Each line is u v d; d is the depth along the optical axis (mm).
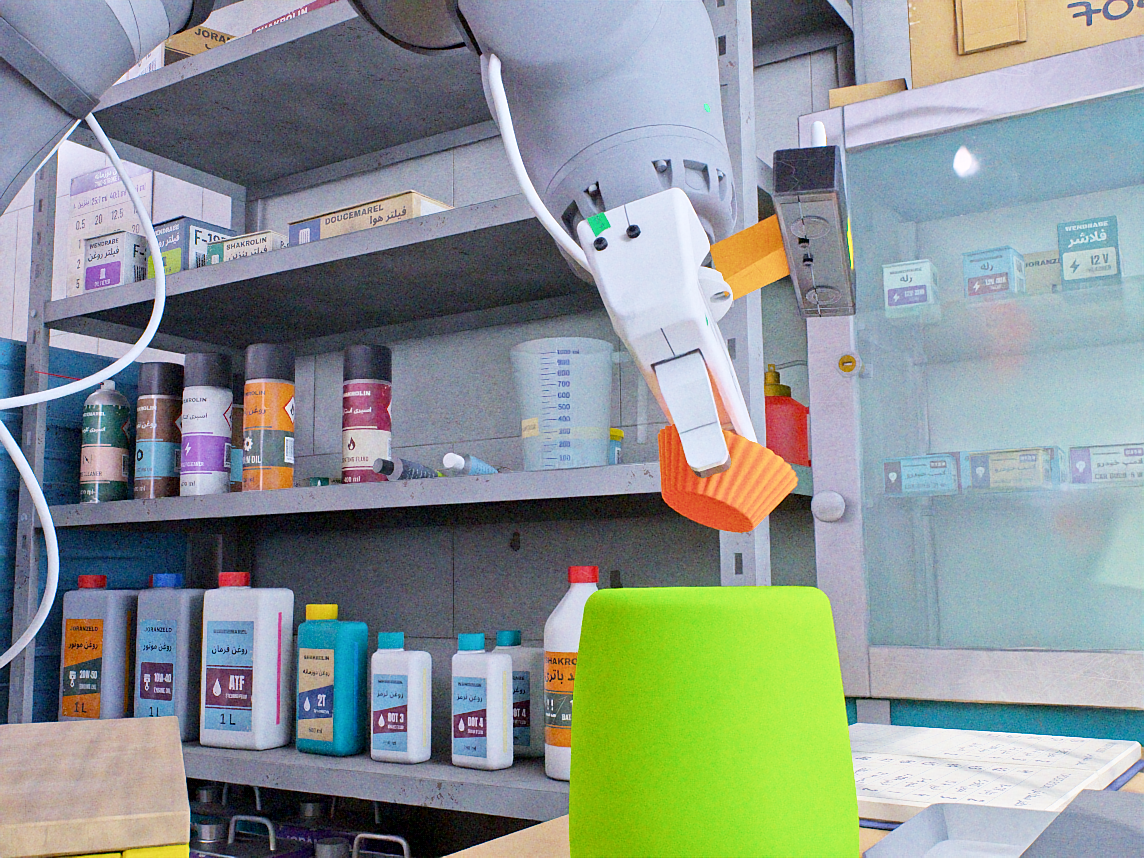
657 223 486
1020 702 932
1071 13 1032
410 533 1790
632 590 268
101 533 1820
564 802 1113
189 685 1503
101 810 551
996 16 1058
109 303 1583
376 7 699
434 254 1440
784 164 519
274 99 1682
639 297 470
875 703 1009
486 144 1788
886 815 624
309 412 1936
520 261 1477
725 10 1103
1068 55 963
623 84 572
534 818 1129
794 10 1437
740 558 1488
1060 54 968
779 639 256
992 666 946
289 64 1569
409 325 1811
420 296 1653
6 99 746
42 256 1675
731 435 509
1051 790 642
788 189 513
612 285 477
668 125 567
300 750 1388
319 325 1832
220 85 1632
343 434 1499
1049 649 926
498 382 1728
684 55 587
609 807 255
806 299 602
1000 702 941
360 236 1338
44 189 1690
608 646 265
